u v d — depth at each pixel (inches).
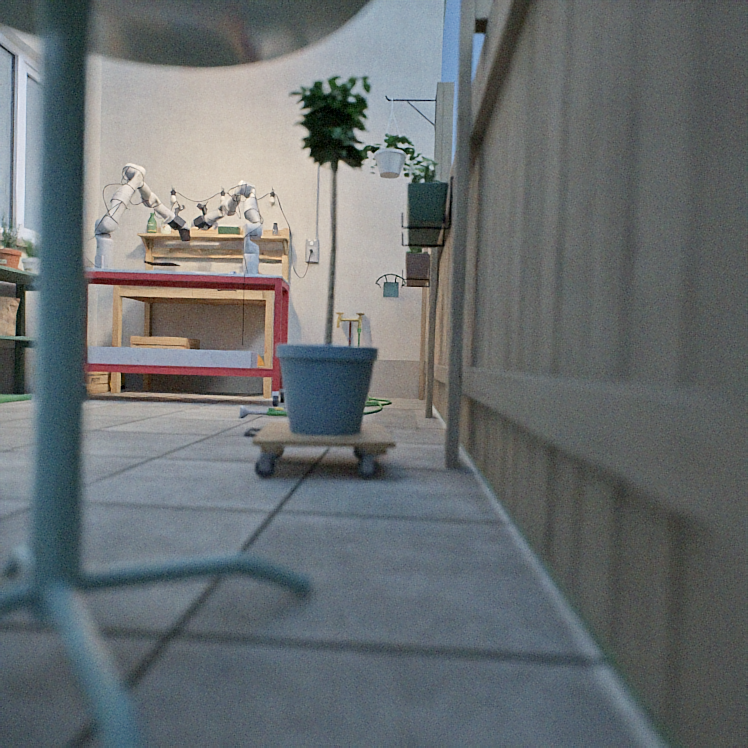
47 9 17.19
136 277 119.14
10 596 17.26
